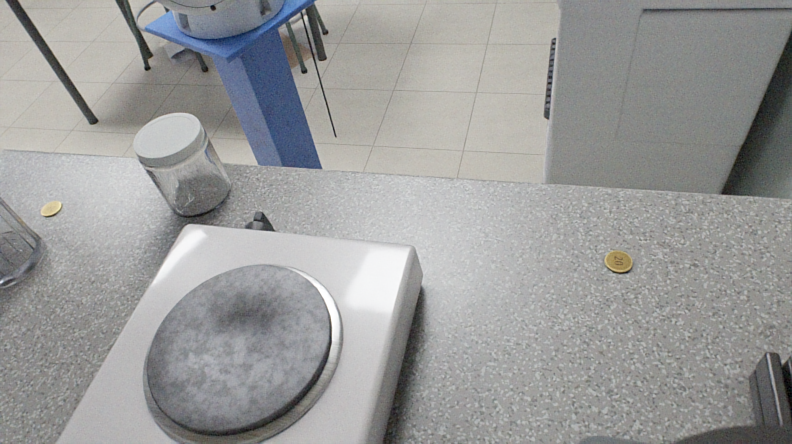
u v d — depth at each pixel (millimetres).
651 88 952
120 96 2505
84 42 2874
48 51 2140
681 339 473
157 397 416
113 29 2923
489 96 2158
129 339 467
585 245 548
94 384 444
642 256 531
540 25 2422
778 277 498
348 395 409
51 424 501
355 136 2112
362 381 415
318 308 447
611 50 917
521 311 511
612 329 487
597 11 873
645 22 869
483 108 2117
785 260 508
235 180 676
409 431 454
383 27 2581
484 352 490
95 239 644
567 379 464
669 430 428
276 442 394
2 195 717
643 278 516
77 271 615
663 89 949
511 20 2477
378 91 2273
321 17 2715
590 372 465
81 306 583
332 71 2408
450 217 594
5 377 539
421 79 2287
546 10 2491
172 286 497
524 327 500
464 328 507
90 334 559
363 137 2102
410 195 622
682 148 1030
